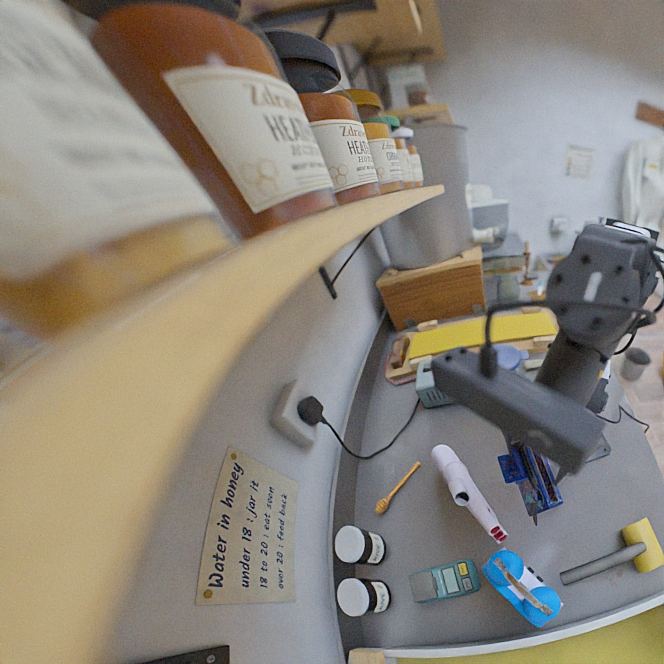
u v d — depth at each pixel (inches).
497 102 13.57
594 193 33.72
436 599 13.01
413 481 17.51
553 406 5.29
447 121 12.31
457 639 12.74
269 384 8.42
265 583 6.20
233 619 3.75
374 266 21.26
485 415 5.83
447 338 23.52
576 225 41.43
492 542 15.98
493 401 5.31
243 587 4.83
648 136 19.99
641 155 22.10
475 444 19.29
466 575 13.80
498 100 13.29
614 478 18.67
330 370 15.32
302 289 9.92
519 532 16.42
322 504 13.12
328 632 9.35
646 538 14.77
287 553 8.51
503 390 5.32
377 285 19.46
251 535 6.22
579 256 4.35
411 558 14.90
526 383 5.63
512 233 41.03
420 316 25.62
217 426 4.85
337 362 16.34
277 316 8.13
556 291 4.75
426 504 16.79
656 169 24.73
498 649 9.49
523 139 20.76
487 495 17.47
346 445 16.13
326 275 12.21
